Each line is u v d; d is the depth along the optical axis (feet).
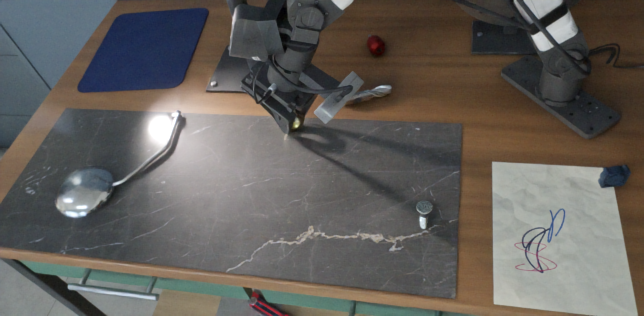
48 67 4.967
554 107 2.715
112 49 3.681
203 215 2.637
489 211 2.418
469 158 2.629
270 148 2.864
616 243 2.226
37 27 4.550
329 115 2.375
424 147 2.711
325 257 2.384
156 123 3.127
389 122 2.859
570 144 2.594
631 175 2.431
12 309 5.494
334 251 2.397
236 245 2.494
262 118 3.023
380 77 3.106
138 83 3.392
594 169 2.478
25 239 2.705
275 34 2.213
